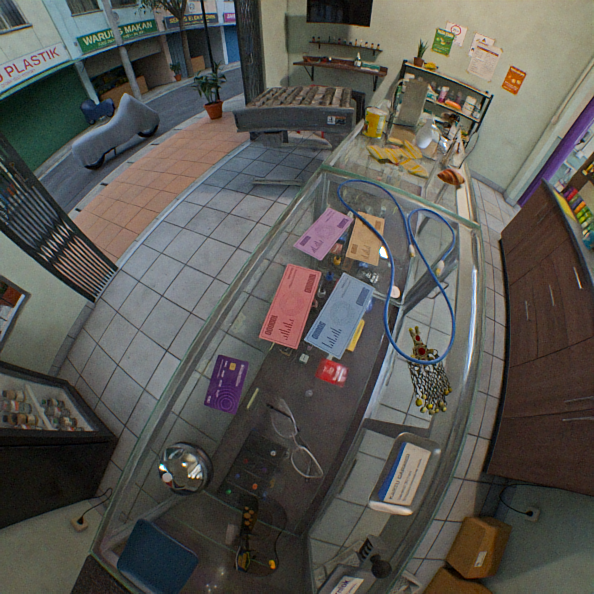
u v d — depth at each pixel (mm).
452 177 542
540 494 484
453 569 518
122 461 918
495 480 801
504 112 1333
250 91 1918
